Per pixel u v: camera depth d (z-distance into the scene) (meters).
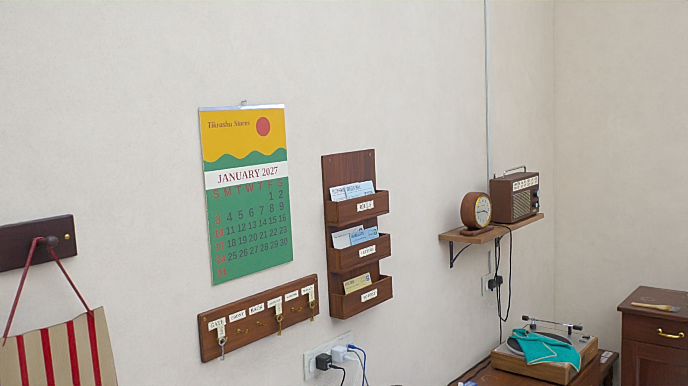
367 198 2.018
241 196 1.674
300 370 1.902
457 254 2.556
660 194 3.102
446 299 2.575
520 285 3.151
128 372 1.444
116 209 1.400
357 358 2.123
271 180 1.757
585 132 3.294
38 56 1.250
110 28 1.367
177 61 1.505
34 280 1.266
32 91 1.245
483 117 2.749
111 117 1.379
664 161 3.070
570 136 3.347
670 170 3.059
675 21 2.957
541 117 3.252
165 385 1.525
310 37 1.863
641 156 3.134
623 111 3.159
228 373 1.679
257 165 1.713
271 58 1.744
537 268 3.312
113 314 1.407
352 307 1.986
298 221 1.862
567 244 3.438
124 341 1.432
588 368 2.680
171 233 1.516
